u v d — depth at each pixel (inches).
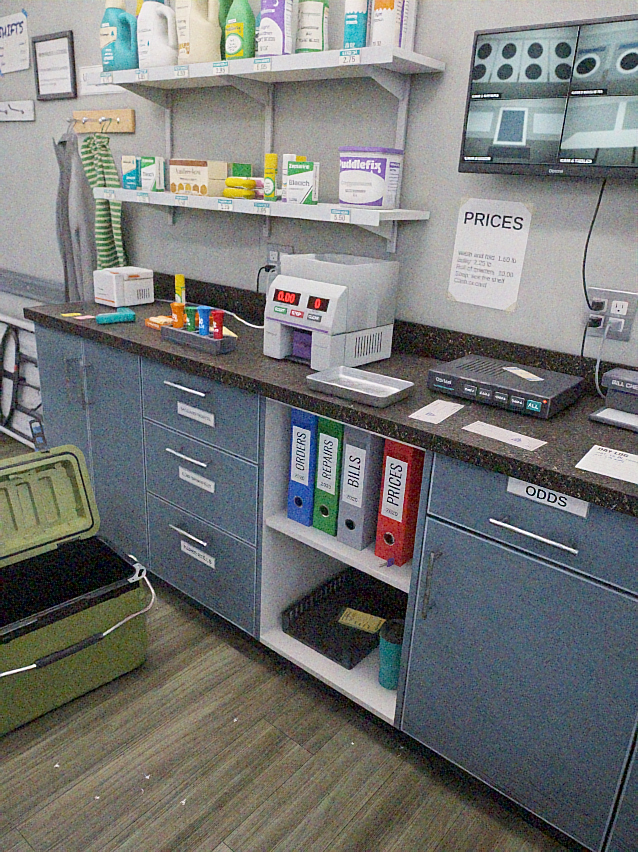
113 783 61.30
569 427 54.87
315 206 68.24
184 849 55.66
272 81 78.85
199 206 79.32
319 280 66.71
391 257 75.46
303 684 74.56
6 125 121.41
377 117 72.34
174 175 82.13
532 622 51.52
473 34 63.61
